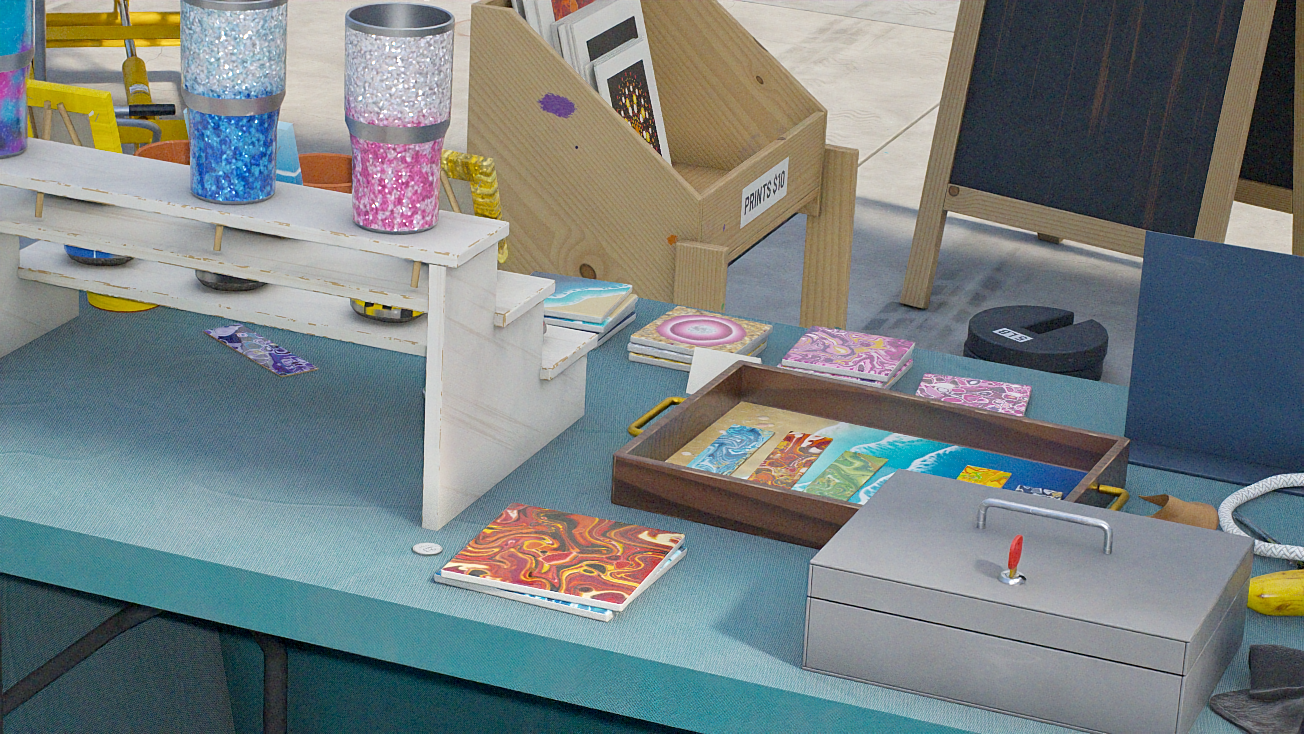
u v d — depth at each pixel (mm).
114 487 2756
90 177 2760
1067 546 2509
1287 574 2619
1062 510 2575
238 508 2728
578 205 3890
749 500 2718
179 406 2937
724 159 4279
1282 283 2865
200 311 2965
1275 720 2441
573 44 3970
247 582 2616
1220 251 2878
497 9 3852
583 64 3982
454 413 2693
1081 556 2492
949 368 3127
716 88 4252
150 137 5867
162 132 5869
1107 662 2391
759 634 2547
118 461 2810
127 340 3089
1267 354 2890
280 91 2693
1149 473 2901
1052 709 2420
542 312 2830
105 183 2746
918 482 2615
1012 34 5445
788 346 3163
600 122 3845
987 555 2485
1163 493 2859
